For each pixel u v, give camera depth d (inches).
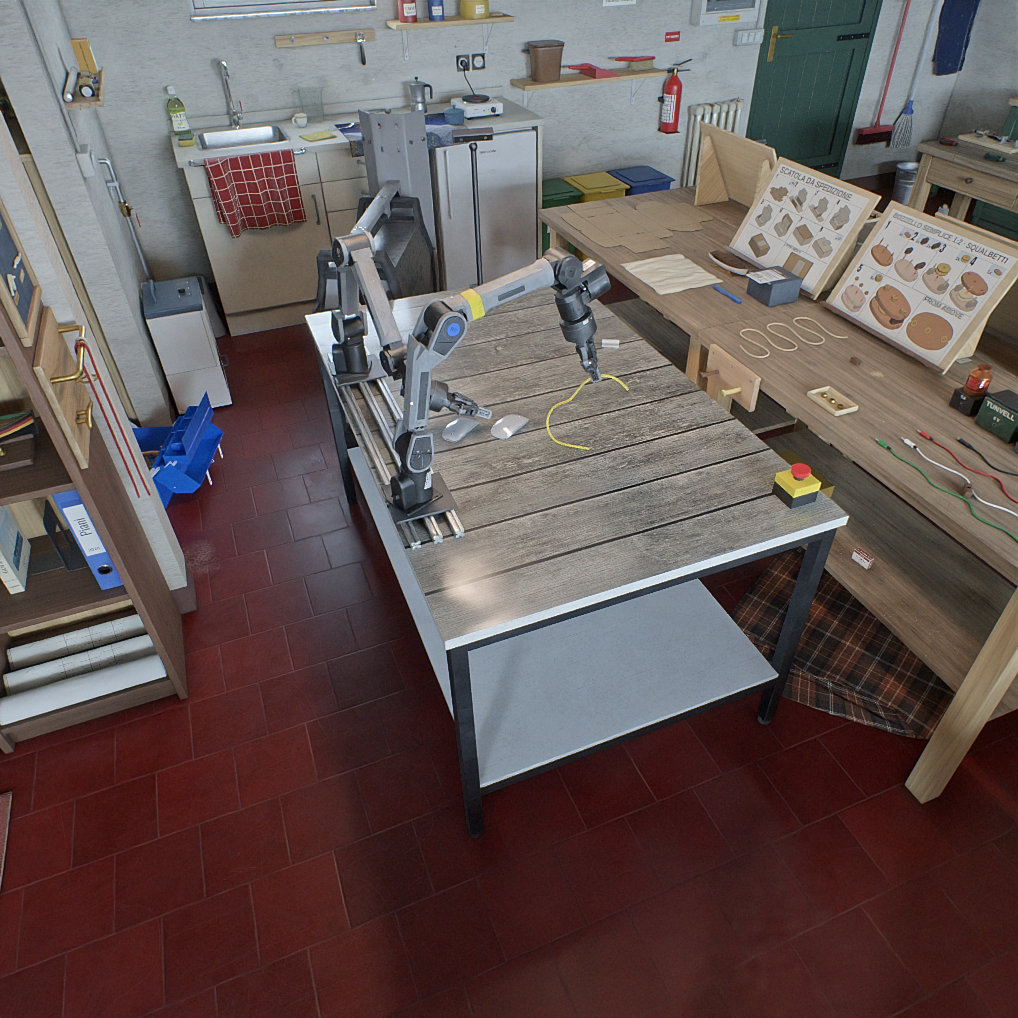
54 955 66.92
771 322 89.81
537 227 168.39
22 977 65.63
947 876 70.78
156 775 80.28
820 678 87.88
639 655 80.02
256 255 149.23
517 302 98.85
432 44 159.06
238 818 76.38
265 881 71.49
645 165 193.44
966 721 67.95
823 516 64.56
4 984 65.25
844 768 79.47
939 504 63.25
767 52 188.21
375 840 74.35
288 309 160.50
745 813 75.82
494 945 66.81
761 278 92.41
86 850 74.16
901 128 212.72
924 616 77.79
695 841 73.70
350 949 66.78
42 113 97.14
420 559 61.31
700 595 86.60
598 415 77.47
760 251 101.44
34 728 83.54
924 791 75.37
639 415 77.33
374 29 153.54
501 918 68.54
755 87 192.37
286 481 119.80
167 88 142.92
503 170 156.85
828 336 86.80
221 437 122.24
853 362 81.62
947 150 144.07
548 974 64.97
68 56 125.27
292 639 94.48
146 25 139.66
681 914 68.54
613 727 73.25
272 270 152.06
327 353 87.19
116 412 73.92
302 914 69.13
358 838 74.53
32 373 61.09
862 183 222.99
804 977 64.48
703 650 80.39
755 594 98.49
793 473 64.57
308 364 149.27
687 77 184.10
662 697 75.85
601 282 61.97
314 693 88.06
